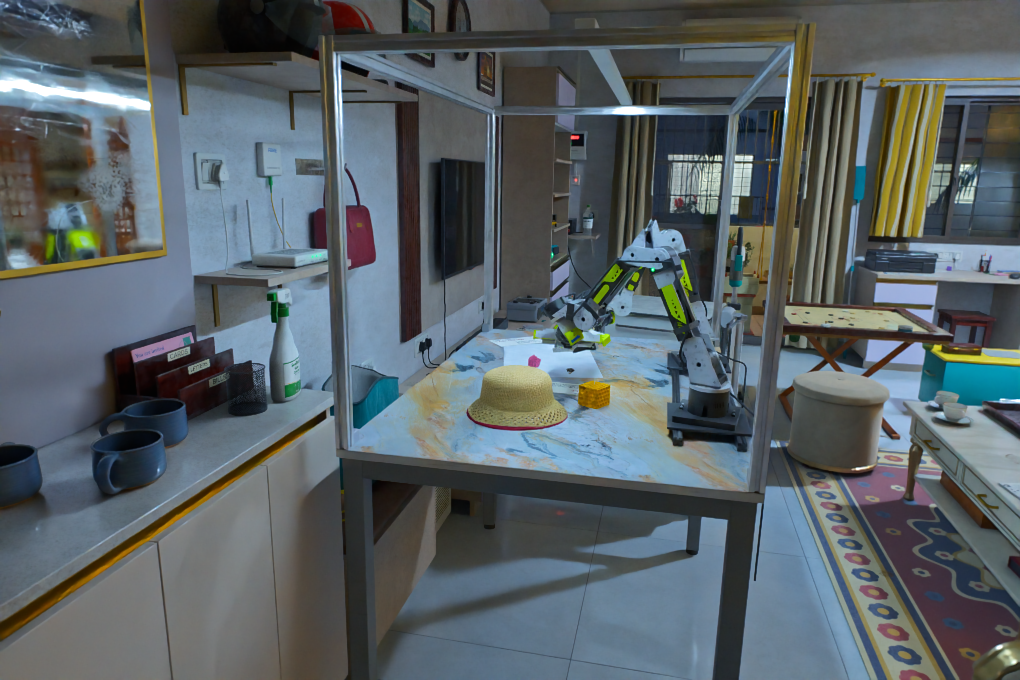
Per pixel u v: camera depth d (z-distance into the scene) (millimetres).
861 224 5704
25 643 841
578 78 5929
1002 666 1125
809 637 2191
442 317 3495
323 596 1616
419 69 3022
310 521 1529
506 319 4134
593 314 1723
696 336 1649
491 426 1622
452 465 1432
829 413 3345
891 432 3945
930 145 5320
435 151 3227
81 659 927
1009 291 5328
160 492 1092
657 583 2470
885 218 5493
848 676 2020
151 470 1107
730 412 1638
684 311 1584
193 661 1160
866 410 3306
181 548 1111
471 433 1587
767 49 5403
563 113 2437
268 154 1897
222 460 1219
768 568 2580
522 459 1445
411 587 2295
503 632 2187
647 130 5733
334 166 1346
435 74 3224
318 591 1589
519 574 2510
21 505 1042
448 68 3400
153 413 1325
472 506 2926
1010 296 5308
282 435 1382
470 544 2710
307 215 2169
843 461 3364
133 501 1061
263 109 1901
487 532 2804
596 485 1374
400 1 2770
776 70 1445
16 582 847
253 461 1373
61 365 1291
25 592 832
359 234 2278
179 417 1272
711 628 2226
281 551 1416
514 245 4657
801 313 4294
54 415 1283
